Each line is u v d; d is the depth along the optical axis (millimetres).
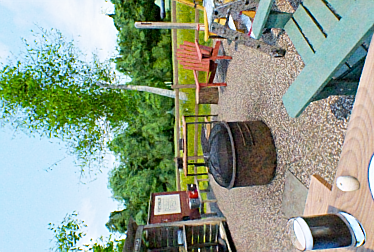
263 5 1182
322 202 949
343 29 660
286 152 2006
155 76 38328
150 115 44687
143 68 39731
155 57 39691
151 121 44015
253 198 2858
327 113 1470
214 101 4666
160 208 5354
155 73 38301
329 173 1472
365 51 812
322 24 1006
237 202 3563
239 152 2144
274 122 2217
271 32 2207
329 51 717
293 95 931
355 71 884
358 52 835
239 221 3491
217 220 4303
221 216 4762
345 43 653
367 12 585
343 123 1339
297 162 1837
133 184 45472
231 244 4024
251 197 2928
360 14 604
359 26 607
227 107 3969
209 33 2899
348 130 443
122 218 46320
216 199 5163
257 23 1268
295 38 1160
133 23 37204
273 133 2247
